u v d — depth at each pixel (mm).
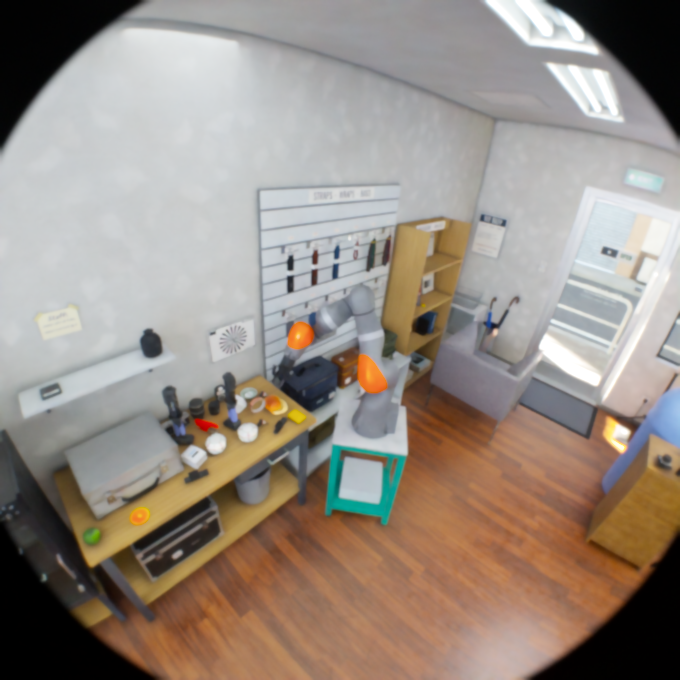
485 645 1563
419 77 1864
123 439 1403
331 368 2283
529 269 3492
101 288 1282
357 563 1946
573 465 2709
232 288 1763
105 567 1183
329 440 2636
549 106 2037
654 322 2823
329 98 1711
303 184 1830
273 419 1842
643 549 1802
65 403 1331
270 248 1822
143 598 1486
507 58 1222
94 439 1379
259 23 1120
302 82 1556
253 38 1291
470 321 4148
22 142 877
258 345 2067
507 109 2511
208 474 1490
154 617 1532
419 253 2601
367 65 1712
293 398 2131
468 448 2822
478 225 3696
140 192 1250
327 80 1652
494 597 1795
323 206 1972
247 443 1683
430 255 3172
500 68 1393
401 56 1456
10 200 927
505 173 3332
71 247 1142
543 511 2317
